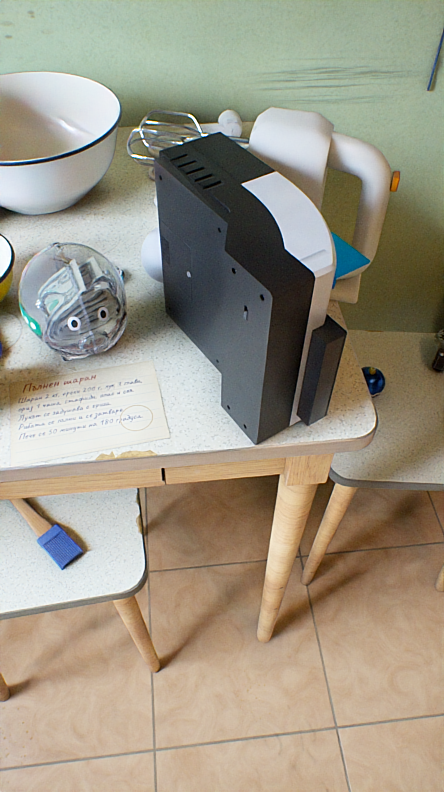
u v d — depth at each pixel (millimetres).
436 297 1363
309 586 1242
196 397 598
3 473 546
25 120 859
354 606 1217
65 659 1144
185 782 1020
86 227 781
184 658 1148
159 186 545
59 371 618
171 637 1173
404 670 1139
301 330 467
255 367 487
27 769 1029
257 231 460
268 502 1368
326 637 1177
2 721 1076
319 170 572
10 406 587
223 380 557
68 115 857
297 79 949
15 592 772
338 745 1058
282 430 573
